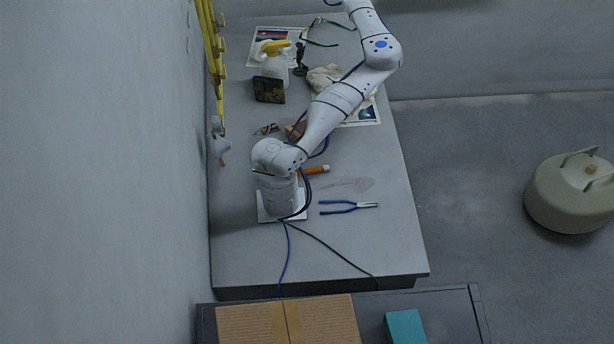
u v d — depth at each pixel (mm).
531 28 2943
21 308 548
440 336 1379
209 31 1968
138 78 1173
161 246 1214
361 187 2021
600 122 3283
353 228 1935
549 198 2658
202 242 1780
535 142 3211
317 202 1991
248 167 2072
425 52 3055
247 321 1205
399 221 1947
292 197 1874
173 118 1529
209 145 1934
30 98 632
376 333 1387
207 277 1788
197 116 1991
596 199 2599
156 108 1324
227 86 2280
